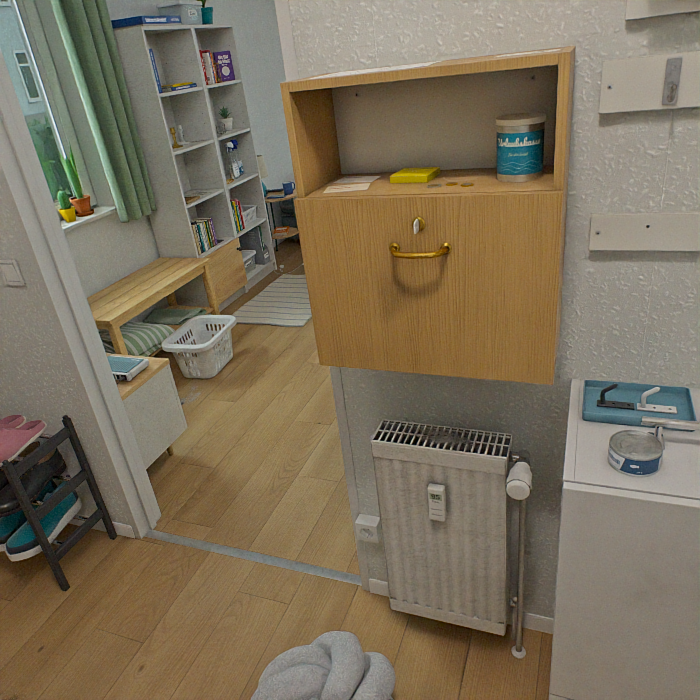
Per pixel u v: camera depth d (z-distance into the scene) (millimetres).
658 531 989
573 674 1224
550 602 1660
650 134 1046
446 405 1471
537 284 1022
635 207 1110
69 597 2032
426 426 1461
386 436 1475
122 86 3384
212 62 3974
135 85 3448
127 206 3521
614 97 1023
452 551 1506
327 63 1184
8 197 1657
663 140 1044
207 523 2282
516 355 1100
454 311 1102
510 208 978
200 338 3565
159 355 3674
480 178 1087
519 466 1294
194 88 3749
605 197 1120
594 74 1034
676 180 1065
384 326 1171
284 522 2238
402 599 1666
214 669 1729
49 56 3221
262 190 4595
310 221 1120
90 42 3127
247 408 2999
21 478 1974
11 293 1850
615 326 1229
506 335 1088
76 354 1895
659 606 1063
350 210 1080
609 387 1185
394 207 1048
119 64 3343
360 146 1233
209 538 2208
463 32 1074
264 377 3268
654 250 1117
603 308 1220
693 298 1149
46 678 1765
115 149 3358
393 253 1050
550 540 1556
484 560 1482
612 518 1010
